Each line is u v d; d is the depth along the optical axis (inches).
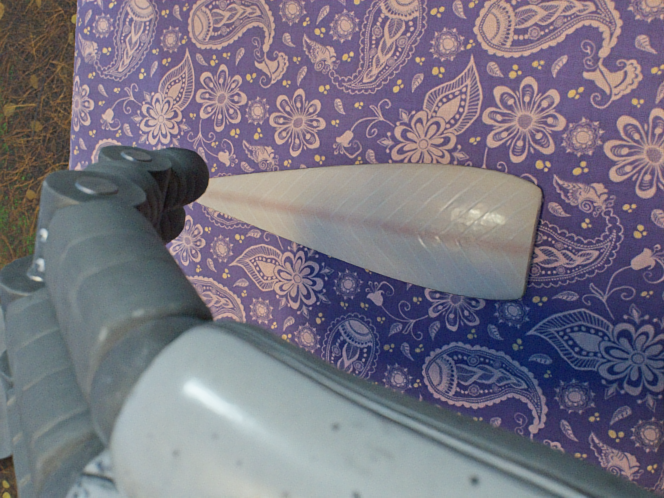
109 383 2.76
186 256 14.27
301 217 12.28
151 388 2.54
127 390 2.70
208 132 13.63
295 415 2.40
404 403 2.60
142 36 14.29
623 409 9.88
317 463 2.26
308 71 12.26
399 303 11.77
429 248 10.80
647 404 9.76
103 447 3.47
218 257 13.79
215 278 13.89
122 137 14.88
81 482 3.12
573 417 10.23
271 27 12.58
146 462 2.43
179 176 5.81
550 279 10.33
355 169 11.59
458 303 11.21
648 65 9.22
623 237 9.70
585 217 9.95
